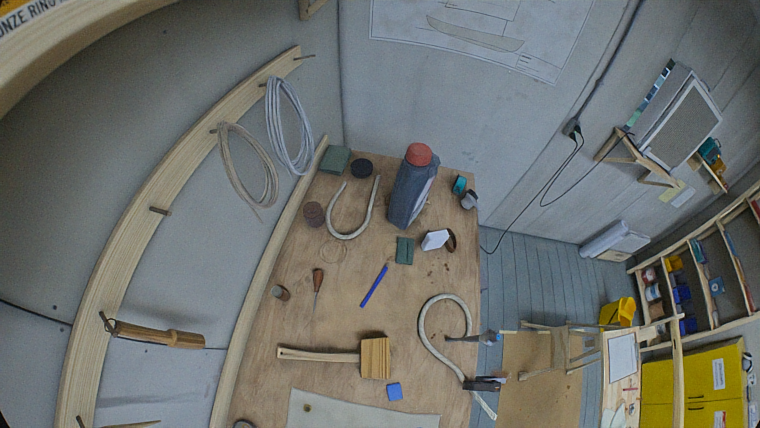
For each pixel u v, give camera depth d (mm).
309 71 681
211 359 394
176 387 257
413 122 1158
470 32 707
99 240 148
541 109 897
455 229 828
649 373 800
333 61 857
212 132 325
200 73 275
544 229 1719
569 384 1054
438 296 665
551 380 1099
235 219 487
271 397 457
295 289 657
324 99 886
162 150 247
